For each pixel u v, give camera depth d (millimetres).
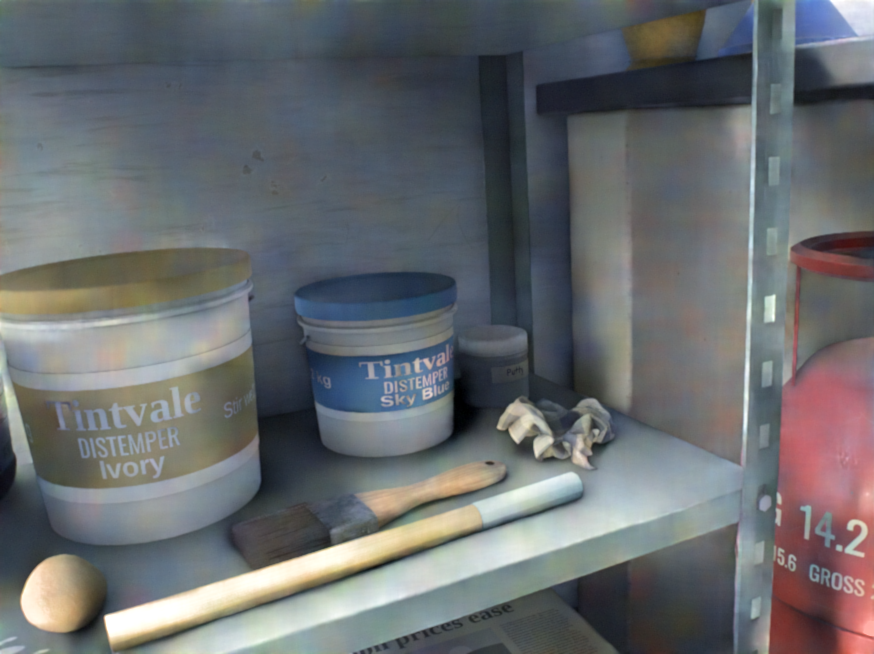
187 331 562
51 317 530
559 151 951
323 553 510
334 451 732
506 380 811
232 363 602
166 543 577
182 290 549
